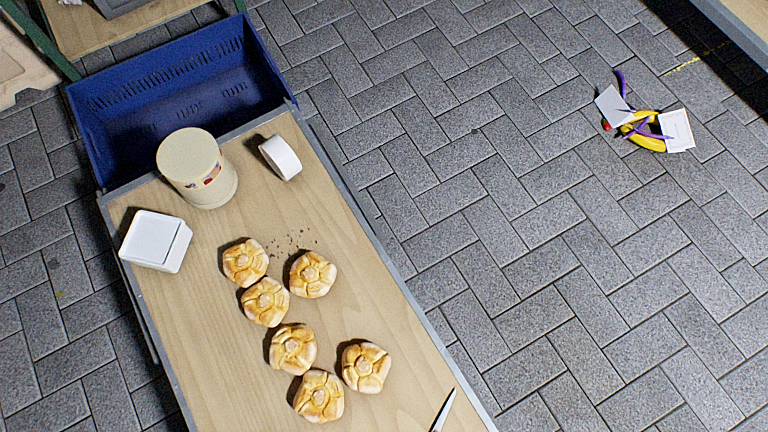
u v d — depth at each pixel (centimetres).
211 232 116.3
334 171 121.0
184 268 113.2
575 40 175.5
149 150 162.8
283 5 186.1
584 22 178.7
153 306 110.1
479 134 162.4
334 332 106.6
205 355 105.7
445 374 102.7
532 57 173.4
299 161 114.4
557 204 152.4
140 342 140.5
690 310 139.1
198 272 112.7
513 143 160.9
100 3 146.9
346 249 113.6
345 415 100.3
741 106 163.2
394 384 102.2
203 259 113.9
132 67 152.7
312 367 104.1
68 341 141.8
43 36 136.6
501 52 175.2
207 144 108.0
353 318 107.6
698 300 140.4
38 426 133.0
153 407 133.9
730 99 164.3
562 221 150.2
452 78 171.3
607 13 179.6
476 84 169.8
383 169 158.7
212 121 166.3
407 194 155.3
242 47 167.8
